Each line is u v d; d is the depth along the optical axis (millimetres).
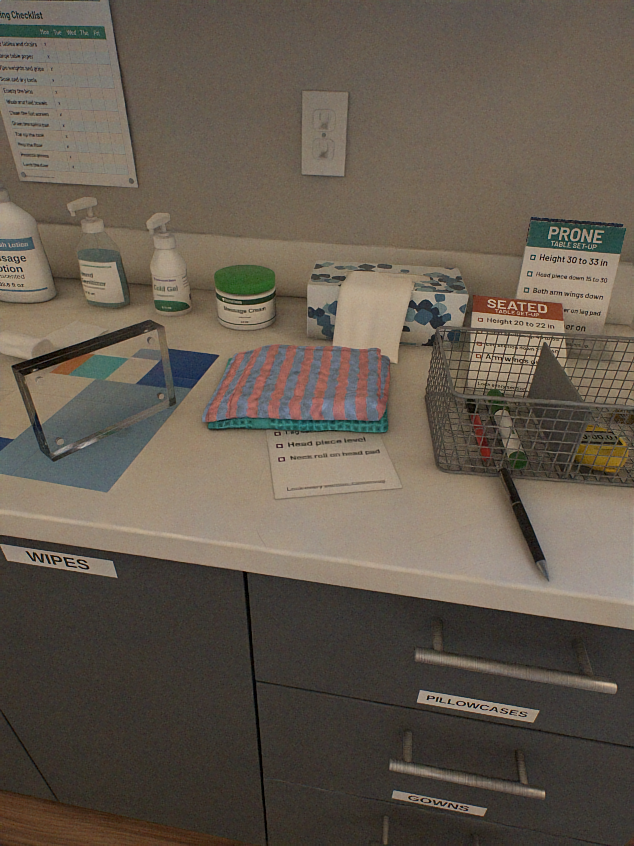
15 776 912
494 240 835
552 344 700
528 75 709
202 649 578
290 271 898
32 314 833
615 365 736
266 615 523
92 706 705
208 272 924
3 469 513
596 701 513
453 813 709
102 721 726
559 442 491
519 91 721
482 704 548
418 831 762
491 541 450
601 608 410
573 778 604
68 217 930
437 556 435
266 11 717
